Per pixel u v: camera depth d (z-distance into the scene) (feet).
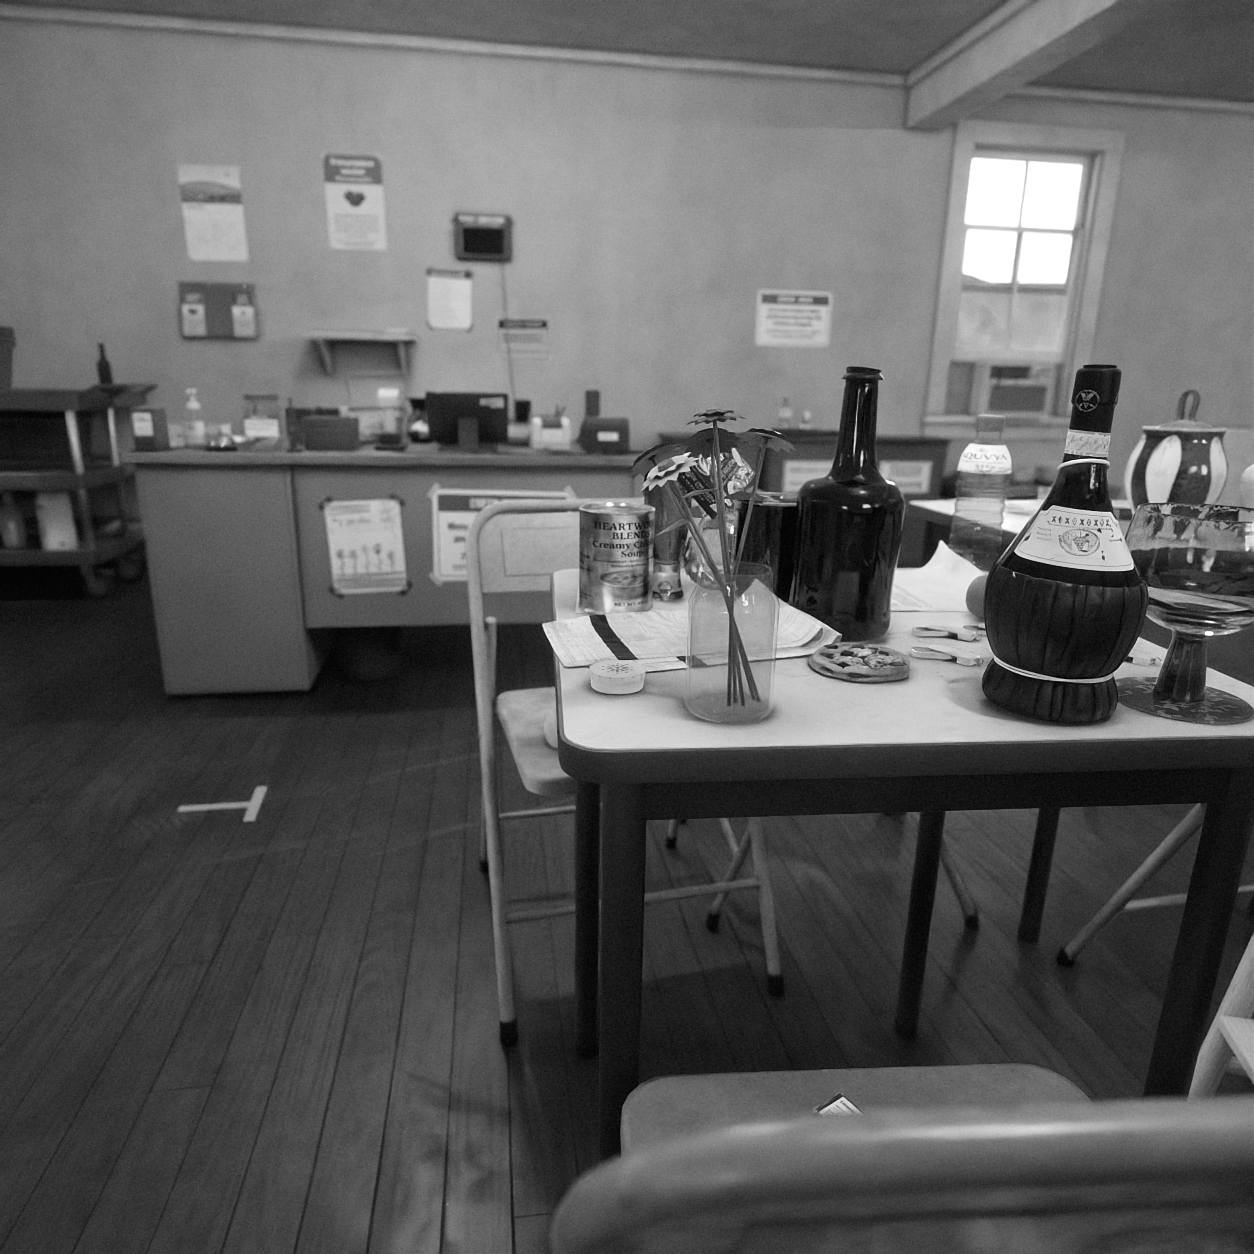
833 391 16.520
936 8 12.476
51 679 9.328
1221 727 2.161
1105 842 6.427
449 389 15.464
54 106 13.454
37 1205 3.467
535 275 15.164
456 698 9.027
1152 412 17.629
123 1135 3.793
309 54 13.772
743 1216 0.876
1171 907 5.634
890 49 14.033
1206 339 17.375
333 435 8.542
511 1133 3.844
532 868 5.926
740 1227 0.904
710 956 5.057
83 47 13.306
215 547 8.460
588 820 3.930
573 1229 0.879
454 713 8.624
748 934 5.266
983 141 15.624
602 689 2.299
